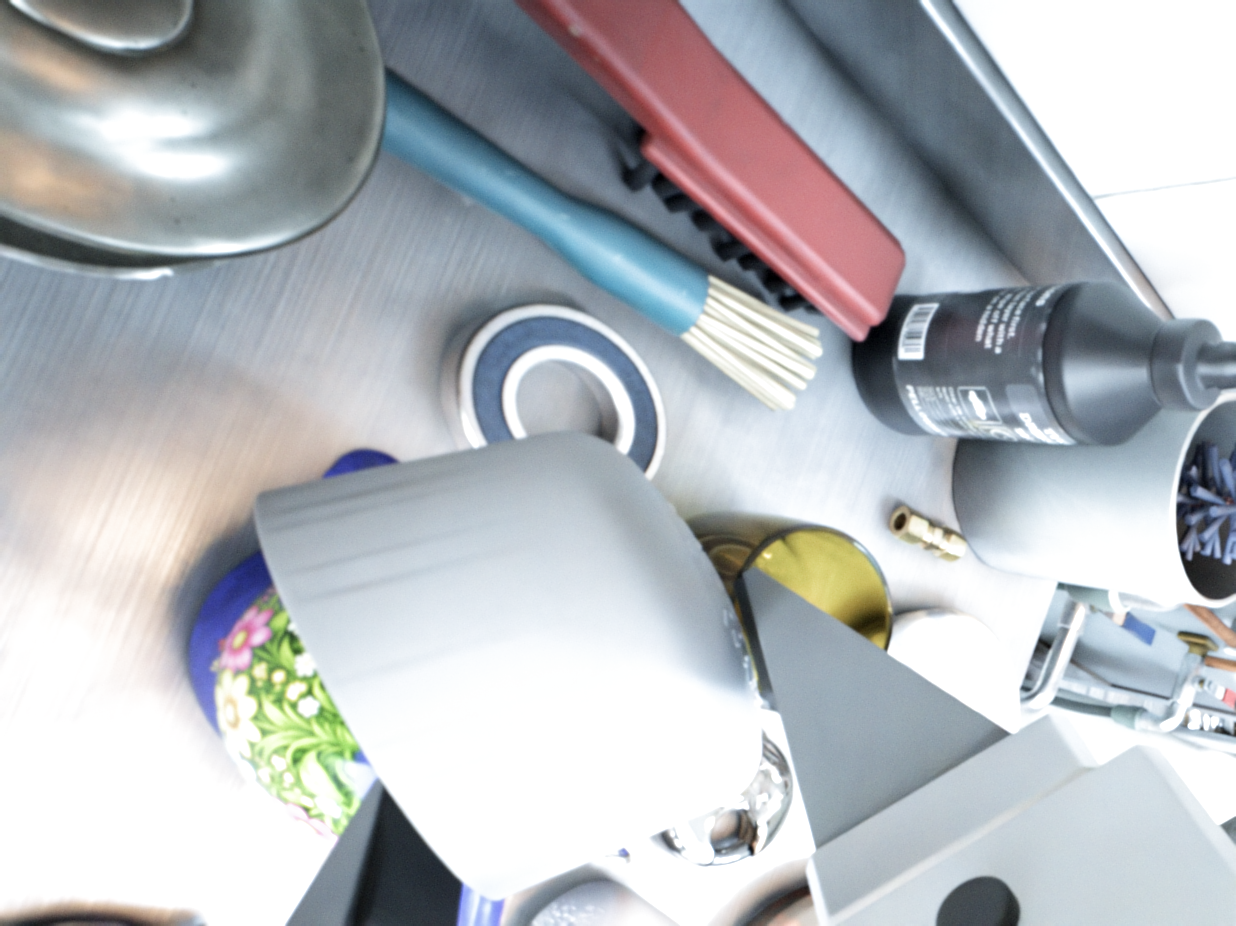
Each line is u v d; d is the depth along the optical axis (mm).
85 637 266
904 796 91
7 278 240
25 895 268
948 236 472
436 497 107
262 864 310
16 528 251
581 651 108
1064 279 505
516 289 330
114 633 270
